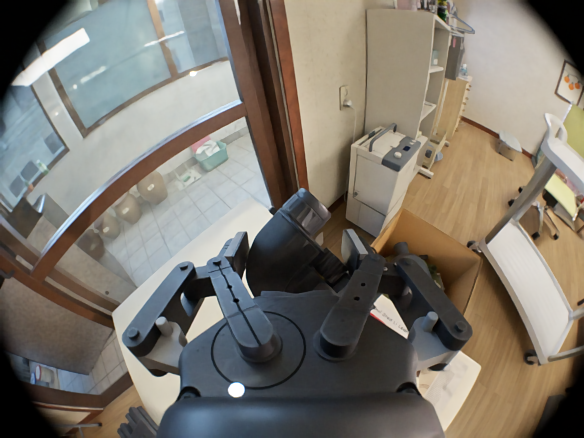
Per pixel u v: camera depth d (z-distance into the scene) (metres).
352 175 0.958
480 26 1.016
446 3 0.413
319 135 0.843
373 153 0.781
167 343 0.058
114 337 0.889
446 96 1.465
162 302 0.070
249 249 0.148
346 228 1.258
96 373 0.690
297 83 0.601
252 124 0.612
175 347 0.057
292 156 0.811
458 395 0.214
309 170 0.930
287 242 0.123
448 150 1.714
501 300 0.755
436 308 0.065
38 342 0.351
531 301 0.560
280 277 0.124
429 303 0.068
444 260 0.708
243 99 0.535
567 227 0.831
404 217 0.763
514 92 1.269
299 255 0.122
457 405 0.201
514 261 0.734
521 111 1.337
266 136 0.722
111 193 0.381
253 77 0.537
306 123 0.746
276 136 0.749
